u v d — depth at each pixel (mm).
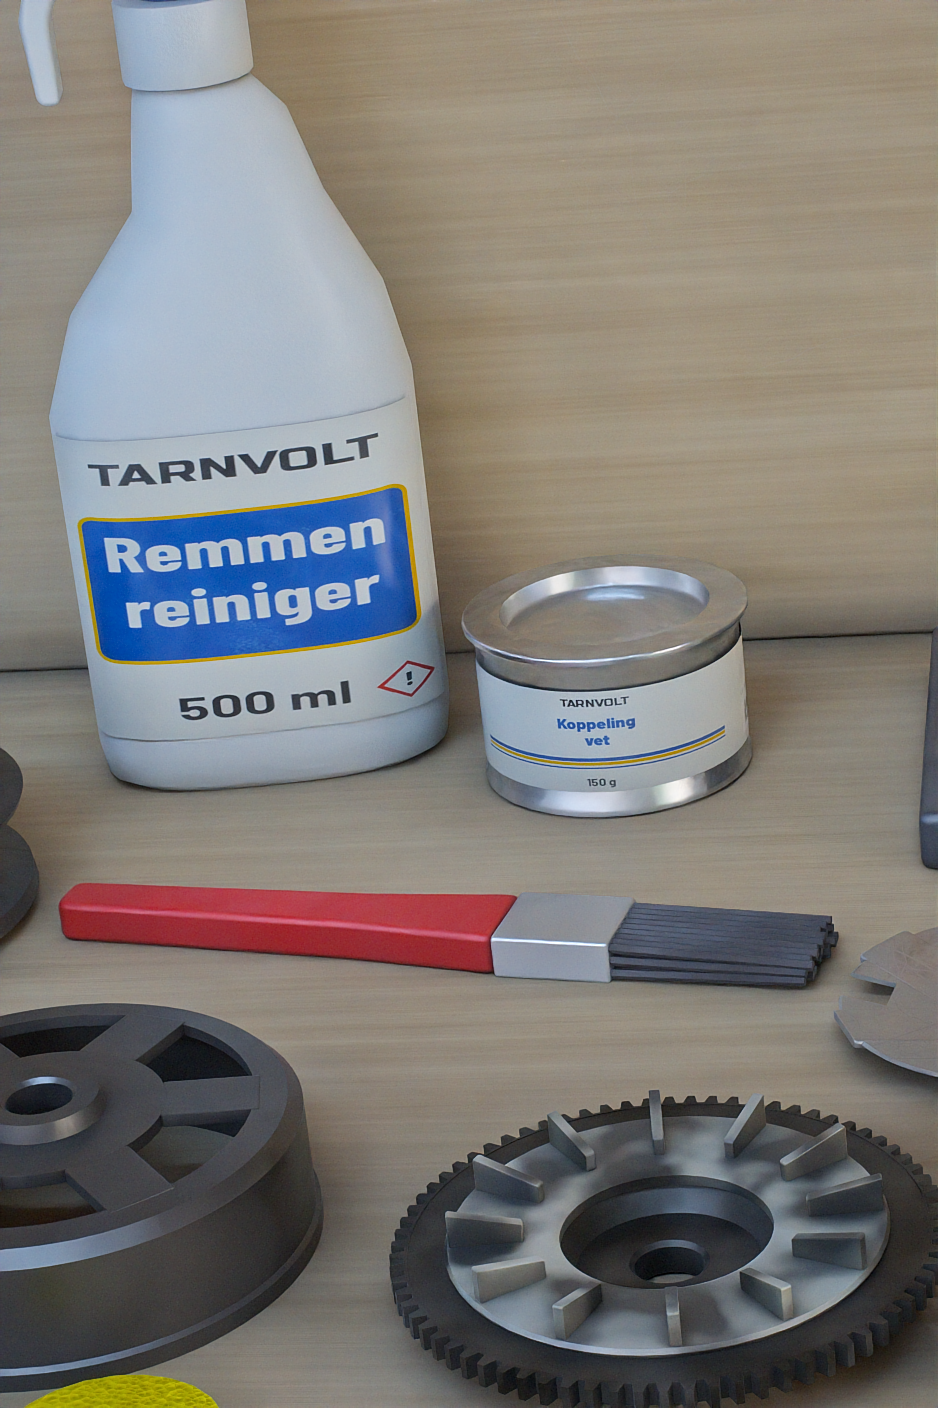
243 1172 742
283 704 988
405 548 980
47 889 953
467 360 1040
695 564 993
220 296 948
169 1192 735
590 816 958
